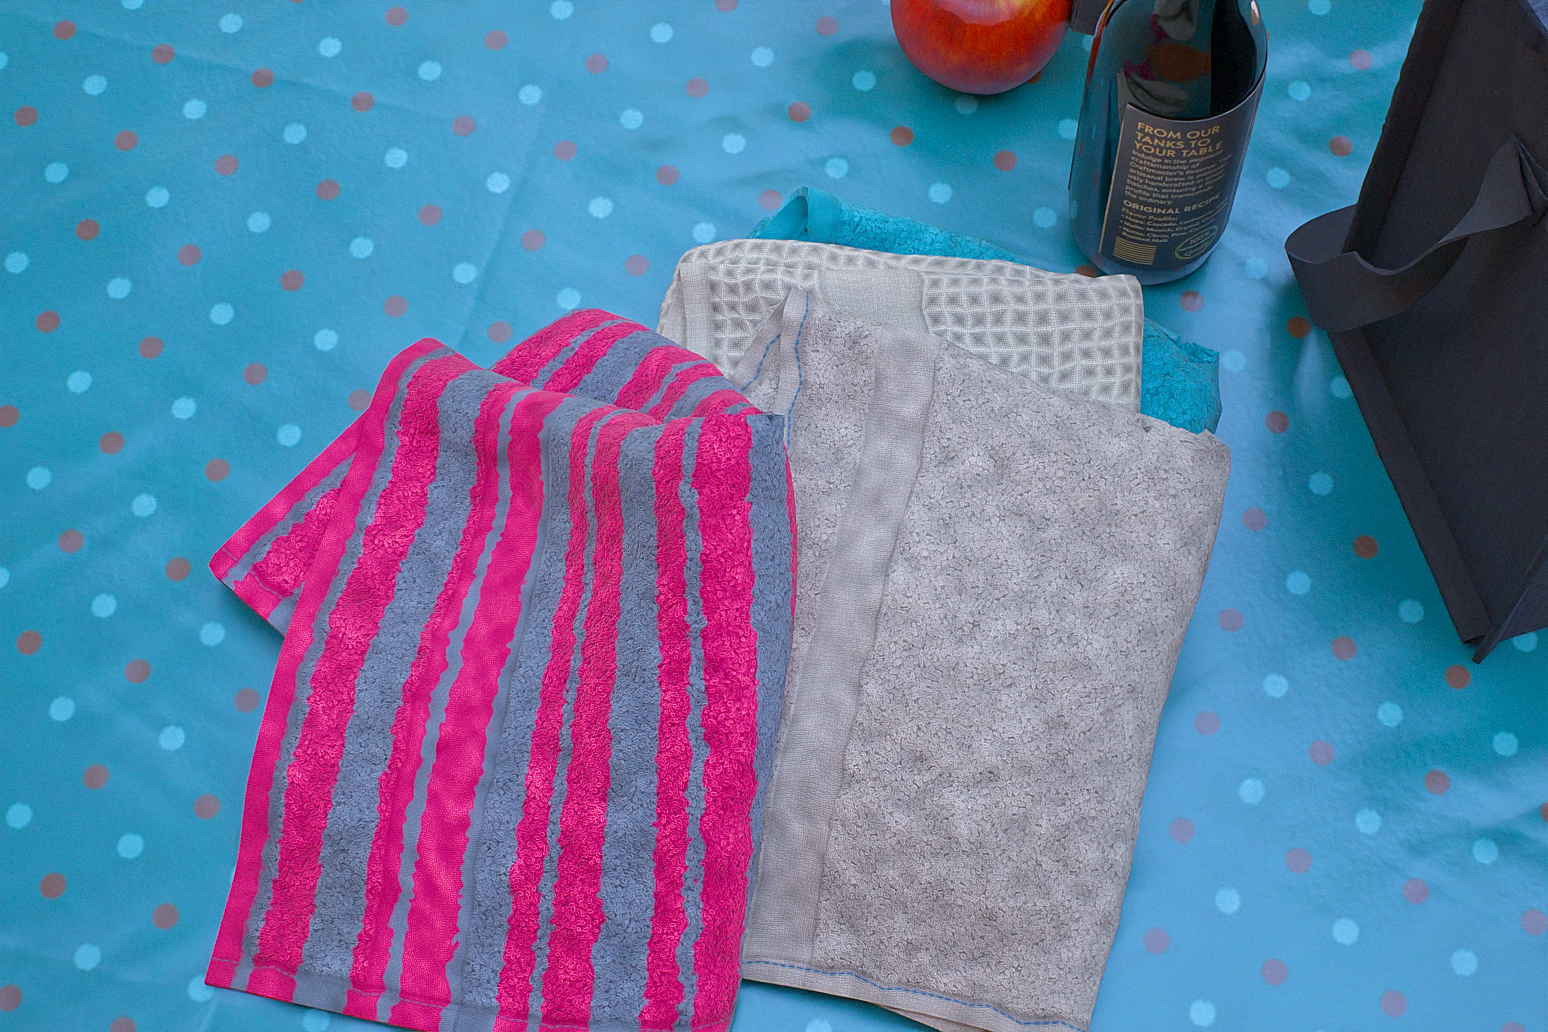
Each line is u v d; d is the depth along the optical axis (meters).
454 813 1.018
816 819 0.998
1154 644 0.999
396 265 1.138
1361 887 1.036
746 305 1.086
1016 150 1.160
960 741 0.991
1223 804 1.049
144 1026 1.014
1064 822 0.990
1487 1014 1.017
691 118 1.166
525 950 1.008
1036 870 0.991
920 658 0.994
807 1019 1.016
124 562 1.086
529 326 1.127
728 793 0.987
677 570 0.989
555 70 1.175
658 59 1.177
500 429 1.060
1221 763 1.055
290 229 1.144
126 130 1.162
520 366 1.099
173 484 1.099
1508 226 0.974
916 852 0.992
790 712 1.005
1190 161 1.048
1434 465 1.086
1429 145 1.008
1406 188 1.039
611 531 1.014
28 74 1.173
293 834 1.031
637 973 0.996
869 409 1.030
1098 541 1.003
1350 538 1.092
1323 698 1.065
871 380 1.032
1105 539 1.002
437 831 1.018
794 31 1.183
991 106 1.169
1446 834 1.044
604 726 1.002
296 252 1.140
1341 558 1.088
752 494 0.988
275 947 1.021
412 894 1.017
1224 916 1.031
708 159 1.158
